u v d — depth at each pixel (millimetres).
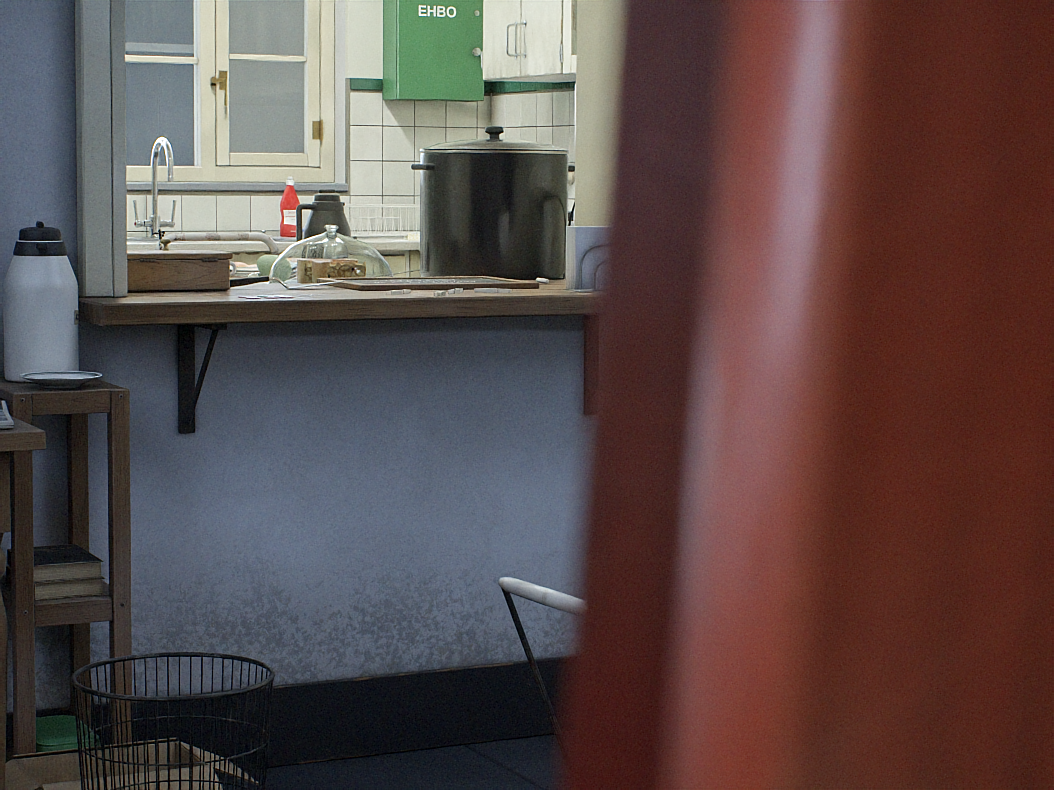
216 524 4194
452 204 4876
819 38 105
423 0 8303
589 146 4746
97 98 3966
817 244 107
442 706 4430
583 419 4528
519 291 4343
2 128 3945
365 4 8363
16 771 3574
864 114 106
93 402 3742
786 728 113
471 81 8422
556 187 4923
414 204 8482
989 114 109
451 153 4870
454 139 8578
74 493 4012
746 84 107
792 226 107
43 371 3839
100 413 4073
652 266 116
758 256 108
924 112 107
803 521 110
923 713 116
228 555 4210
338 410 4284
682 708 115
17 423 3416
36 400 3698
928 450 112
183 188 8102
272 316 3973
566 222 4982
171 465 4143
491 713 4482
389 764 4313
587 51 4739
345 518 4311
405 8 8274
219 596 4210
